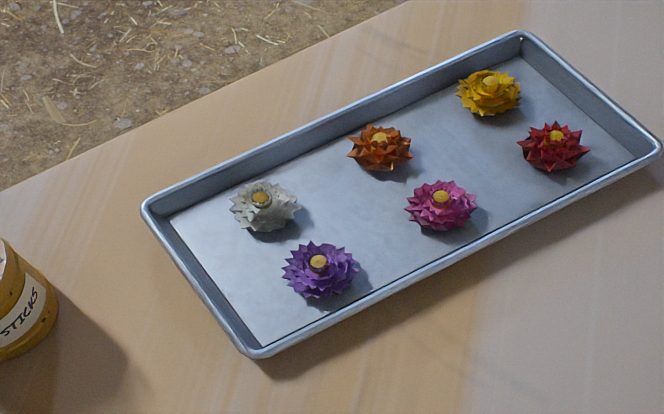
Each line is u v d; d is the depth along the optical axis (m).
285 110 0.528
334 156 0.505
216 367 0.445
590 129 0.504
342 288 0.449
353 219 0.482
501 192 0.485
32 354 0.455
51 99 1.471
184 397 0.438
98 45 1.528
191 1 1.570
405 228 0.477
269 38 1.513
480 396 0.429
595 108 0.504
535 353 0.439
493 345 0.442
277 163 0.504
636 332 0.441
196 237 0.482
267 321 0.453
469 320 0.450
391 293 0.442
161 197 0.481
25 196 0.507
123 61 1.506
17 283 0.417
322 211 0.486
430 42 0.549
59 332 0.461
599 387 0.428
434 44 0.548
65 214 0.499
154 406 0.437
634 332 0.441
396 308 0.456
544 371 0.433
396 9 0.566
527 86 0.523
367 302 0.439
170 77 1.480
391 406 0.429
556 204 0.461
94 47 1.527
